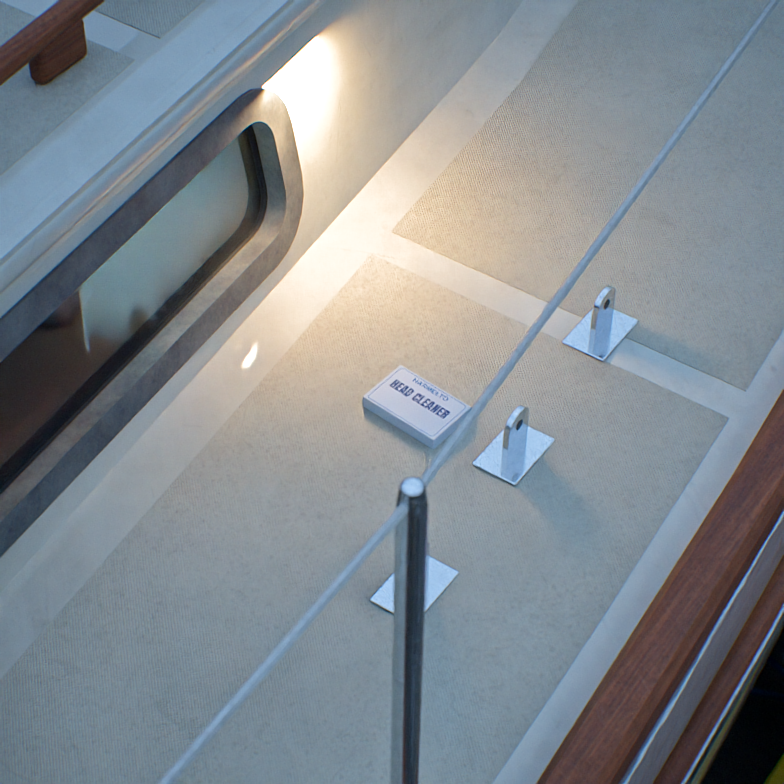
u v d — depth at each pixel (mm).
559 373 2332
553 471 2224
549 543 2150
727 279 2442
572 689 2015
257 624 2077
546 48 2781
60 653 2053
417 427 2249
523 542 2152
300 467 2233
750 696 5920
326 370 2341
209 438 2267
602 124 2660
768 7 1811
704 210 2534
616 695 1952
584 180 2579
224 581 2118
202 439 2266
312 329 2390
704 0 2855
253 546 2152
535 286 2438
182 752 1966
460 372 2335
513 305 2416
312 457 2243
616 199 2551
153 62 2192
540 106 2689
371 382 2326
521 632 2066
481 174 2590
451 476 2220
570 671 2031
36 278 2033
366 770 1948
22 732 1984
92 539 2162
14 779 1945
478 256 2478
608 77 2732
